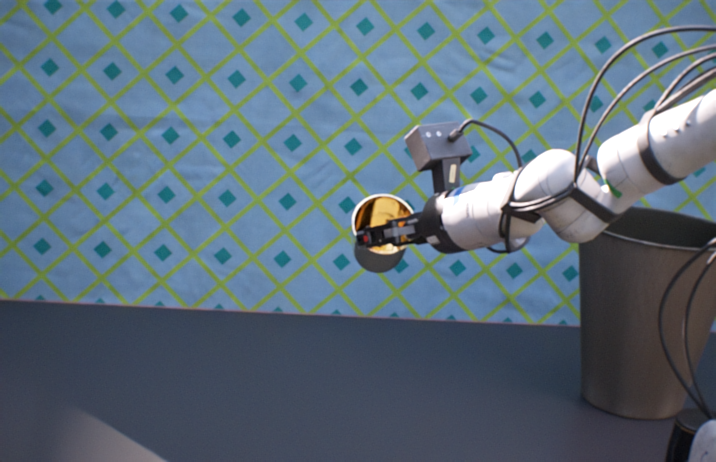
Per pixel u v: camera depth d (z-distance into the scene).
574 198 1.680
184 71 2.637
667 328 2.442
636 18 2.709
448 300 2.828
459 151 1.878
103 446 2.228
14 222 2.680
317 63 2.662
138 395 2.405
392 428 2.384
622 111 2.758
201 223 2.724
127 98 2.639
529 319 2.860
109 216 2.699
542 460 2.328
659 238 2.593
